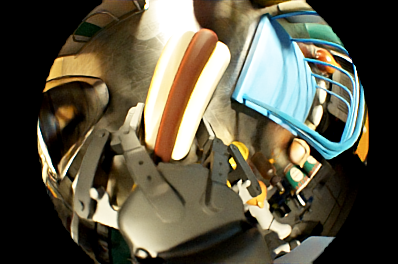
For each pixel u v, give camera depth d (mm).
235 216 51
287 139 232
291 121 59
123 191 193
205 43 60
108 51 61
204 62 73
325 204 708
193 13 65
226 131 166
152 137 99
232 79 125
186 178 58
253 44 94
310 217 774
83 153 113
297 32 74
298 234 637
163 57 64
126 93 101
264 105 88
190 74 77
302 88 135
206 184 61
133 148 53
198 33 55
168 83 82
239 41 96
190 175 61
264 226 421
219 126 158
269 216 457
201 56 68
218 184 56
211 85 84
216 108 142
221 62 71
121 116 113
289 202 1280
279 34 75
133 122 67
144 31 66
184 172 61
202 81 85
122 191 193
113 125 115
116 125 117
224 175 65
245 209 633
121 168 156
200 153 177
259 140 198
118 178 167
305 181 237
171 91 85
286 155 281
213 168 66
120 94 99
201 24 77
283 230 312
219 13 68
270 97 131
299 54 94
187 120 102
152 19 58
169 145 104
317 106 210
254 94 124
